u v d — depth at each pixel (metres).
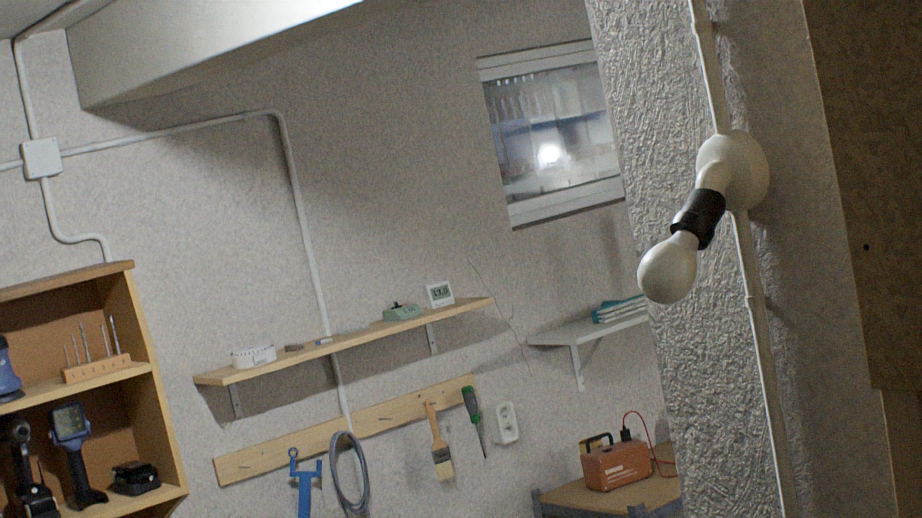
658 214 1.603
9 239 3.072
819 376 1.456
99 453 3.168
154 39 2.761
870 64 1.191
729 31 1.447
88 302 3.167
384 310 3.646
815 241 1.419
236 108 3.417
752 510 1.585
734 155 1.445
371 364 3.618
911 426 1.260
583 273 4.039
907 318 1.223
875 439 1.410
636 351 4.148
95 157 3.200
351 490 3.570
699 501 1.657
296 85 3.516
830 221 1.396
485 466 3.816
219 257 3.379
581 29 4.068
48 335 3.107
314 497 3.507
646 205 1.616
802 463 1.504
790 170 1.424
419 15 3.739
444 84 3.779
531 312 3.924
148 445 3.151
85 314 3.162
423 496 3.696
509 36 3.913
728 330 1.553
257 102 3.451
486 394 3.826
